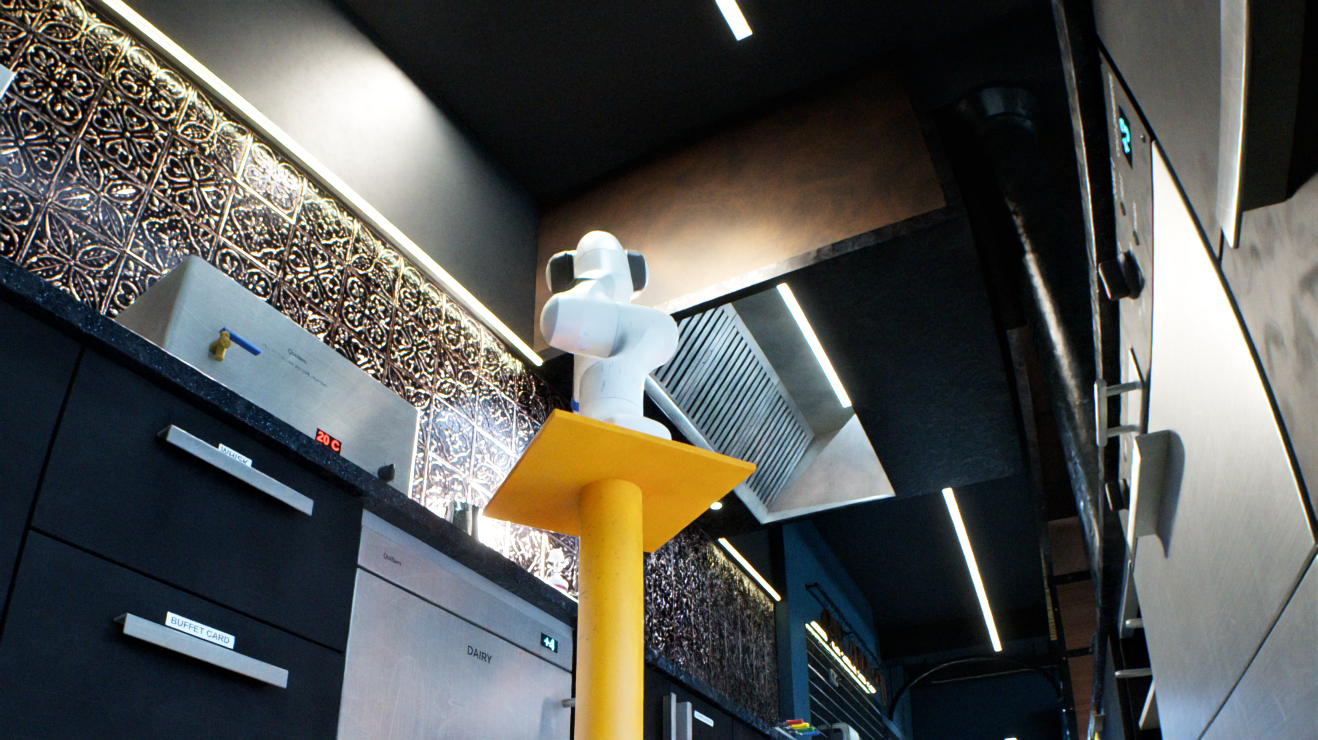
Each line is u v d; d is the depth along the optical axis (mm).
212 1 1939
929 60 2387
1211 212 366
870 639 6982
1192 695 735
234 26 2000
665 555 3745
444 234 2698
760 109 2709
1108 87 485
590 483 1311
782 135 2611
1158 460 682
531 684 1577
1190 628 703
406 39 2574
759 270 2509
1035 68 2124
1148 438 652
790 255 2453
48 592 843
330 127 2286
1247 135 227
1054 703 7955
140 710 917
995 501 5297
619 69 2650
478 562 1481
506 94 2790
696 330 3148
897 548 6124
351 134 2364
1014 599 6845
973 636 7245
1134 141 472
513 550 2746
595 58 2614
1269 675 449
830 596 5926
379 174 2451
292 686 1109
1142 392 705
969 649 7298
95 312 904
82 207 1581
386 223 2372
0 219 1423
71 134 1568
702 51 2541
